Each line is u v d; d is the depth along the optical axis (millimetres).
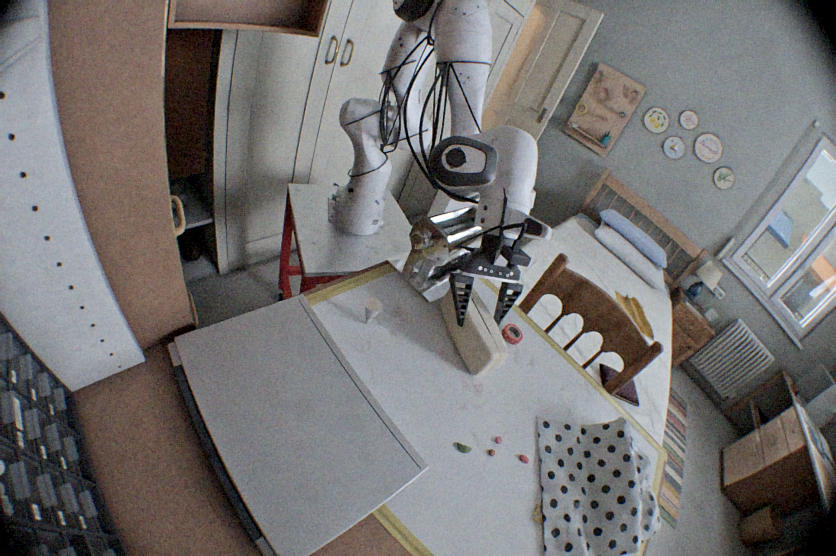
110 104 165
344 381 414
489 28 457
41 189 144
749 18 1041
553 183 2689
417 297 618
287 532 255
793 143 1151
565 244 1780
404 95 683
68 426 225
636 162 2111
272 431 331
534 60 2275
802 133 1074
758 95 1236
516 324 659
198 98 806
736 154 1512
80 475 183
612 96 2028
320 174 1432
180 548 210
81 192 186
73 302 216
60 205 164
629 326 634
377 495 317
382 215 1080
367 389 417
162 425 296
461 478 383
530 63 2311
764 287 1591
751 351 1691
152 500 232
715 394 2004
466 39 444
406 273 644
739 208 1609
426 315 591
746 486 1157
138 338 331
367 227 956
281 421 344
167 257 302
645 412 969
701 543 986
